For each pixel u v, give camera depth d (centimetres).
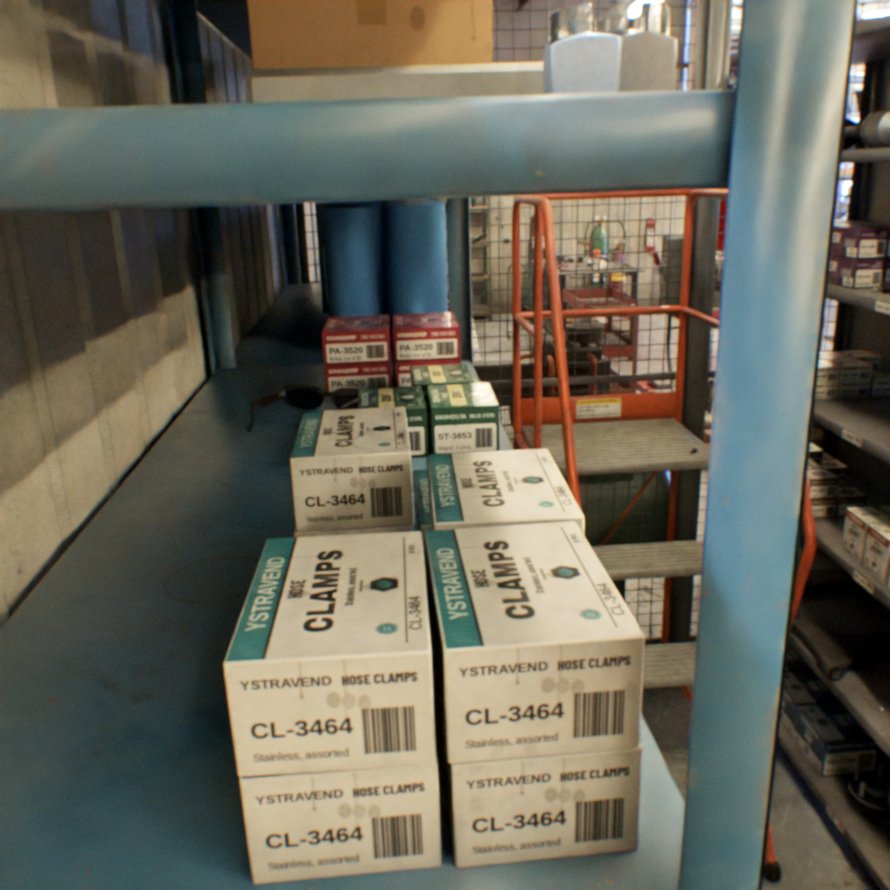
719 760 33.5
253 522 81.2
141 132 25.3
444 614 39.2
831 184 26.8
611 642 36.9
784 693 264.9
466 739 37.8
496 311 1112.6
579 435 262.1
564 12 30.5
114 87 103.3
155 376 114.7
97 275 93.7
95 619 64.0
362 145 25.8
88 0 95.4
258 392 130.6
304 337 174.4
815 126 26.2
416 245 149.4
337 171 26.0
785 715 265.0
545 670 37.0
